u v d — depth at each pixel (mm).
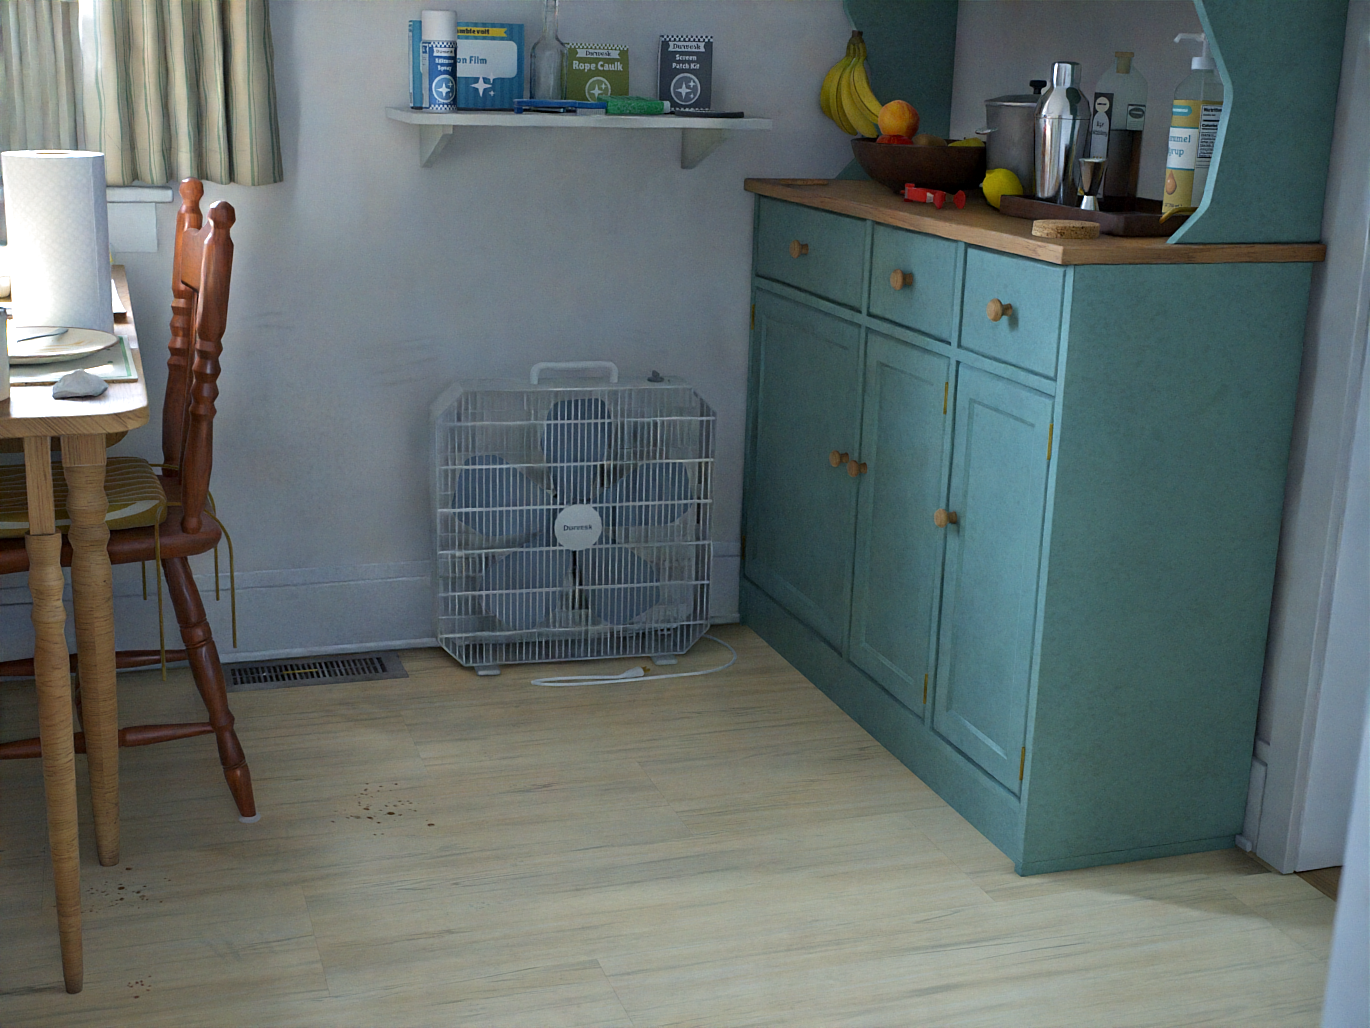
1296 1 2266
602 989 2142
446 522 3316
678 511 3302
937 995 2151
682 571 3480
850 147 3381
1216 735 2518
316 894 2360
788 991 2150
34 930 2243
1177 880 2474
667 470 3246
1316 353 2399
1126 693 2447
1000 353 2445
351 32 3031
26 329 2146
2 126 2933
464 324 3228
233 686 3101
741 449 3472
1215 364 2353
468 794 2690
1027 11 3082
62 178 2157
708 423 3260
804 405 3155
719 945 2256
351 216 3112
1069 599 2375
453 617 3293
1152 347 2314
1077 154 2567
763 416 3354
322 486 3221
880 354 2822
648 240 3299
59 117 2968
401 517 3285
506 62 3065
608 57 3137
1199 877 2486
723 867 2473
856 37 3158
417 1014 2075
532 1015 2080
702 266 3347
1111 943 2291
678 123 2982
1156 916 2368
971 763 2599
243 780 2555
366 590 3281
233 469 3161
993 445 2490
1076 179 2582
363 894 2364
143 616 3159
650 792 2717
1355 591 2400
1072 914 2366
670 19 3204
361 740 2887
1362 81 2254
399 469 3260
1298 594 2433
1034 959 2244
